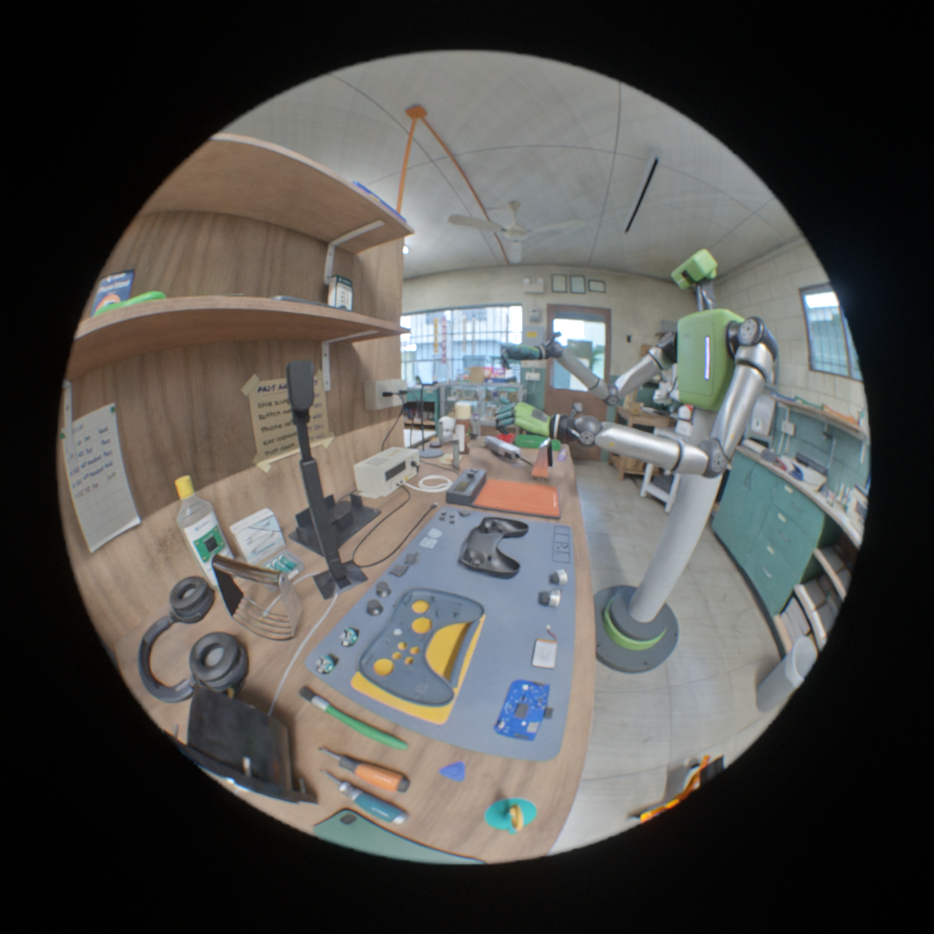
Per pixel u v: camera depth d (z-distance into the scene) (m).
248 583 0.287
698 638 0.627
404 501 0.610
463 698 0.180
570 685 0.182
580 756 0.094
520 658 0.227
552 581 0.341
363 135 0.480
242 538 0.313
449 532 0.485
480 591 0.338
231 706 0.058
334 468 0.624
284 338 0.395
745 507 0.962
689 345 0.514
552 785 0.068
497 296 2.960
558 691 0.177
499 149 0.727
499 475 0.778
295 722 0.112
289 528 0.459
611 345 2.673
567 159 0.706
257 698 0.118
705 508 0.554
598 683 0.621
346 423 0.650
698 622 0.715
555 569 0.375
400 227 0.418
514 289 2.856
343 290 0.478
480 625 0.275
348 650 0.224
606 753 0.307
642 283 2.219
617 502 2.067
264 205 0.189
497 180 1.088
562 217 1.482
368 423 0.742
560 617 0.281
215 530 0.260
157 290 0.104
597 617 0.914
